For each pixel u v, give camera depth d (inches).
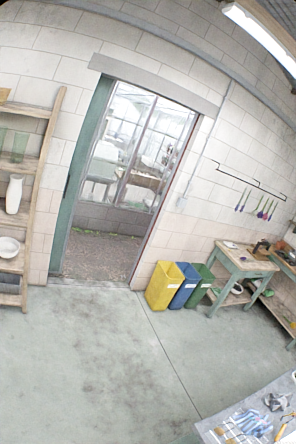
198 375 76.67
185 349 87.36
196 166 86.68
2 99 42.21
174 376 73.52
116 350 76.16
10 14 35.06
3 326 63.55
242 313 122.96
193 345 90.69
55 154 66.07
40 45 45.82
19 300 71.50
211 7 53.29
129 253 137.38
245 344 99.99
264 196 111.48
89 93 60.12
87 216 137.75
